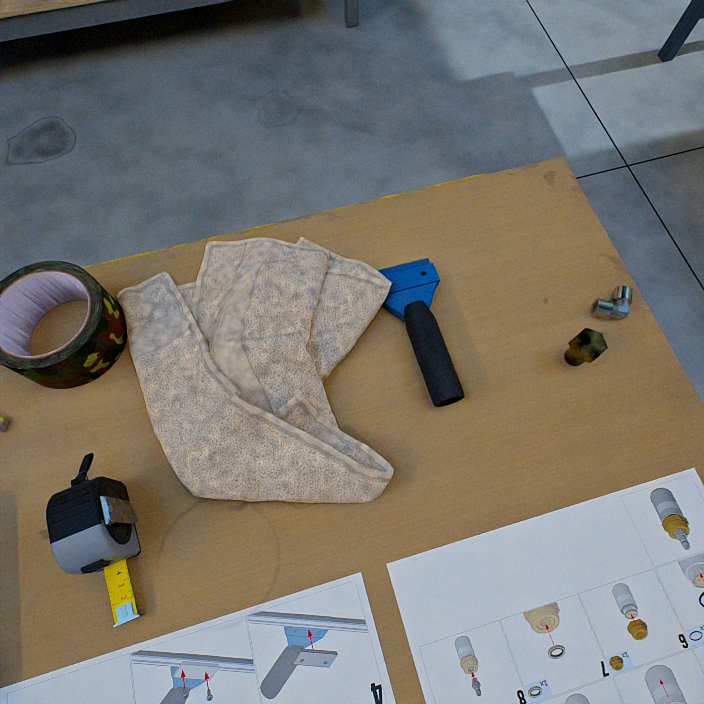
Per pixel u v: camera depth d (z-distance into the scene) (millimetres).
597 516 443
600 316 509
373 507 445
